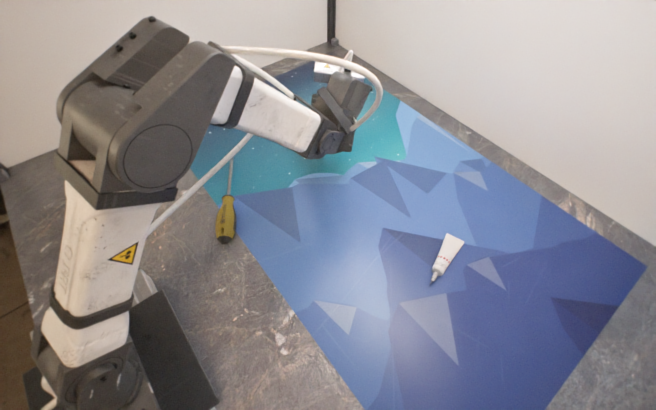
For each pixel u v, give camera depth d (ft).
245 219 2.126
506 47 2.134
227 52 1.007
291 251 1.987
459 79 2.531
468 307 1.788
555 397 1.537
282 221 2.118
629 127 1.827
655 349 1.667
